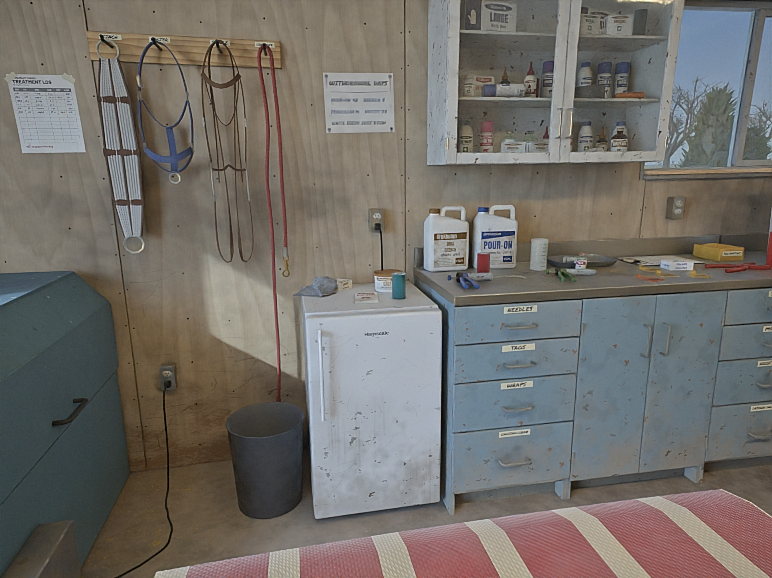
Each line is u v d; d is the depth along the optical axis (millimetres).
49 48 1952
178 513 2084
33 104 1978
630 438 2116
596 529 666
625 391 2060
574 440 2064
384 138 2262
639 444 2131
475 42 2141
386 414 1929
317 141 2209
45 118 1995
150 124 2070
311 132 2196
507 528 672
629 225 2596
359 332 1836
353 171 2267
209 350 2315
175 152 2063
